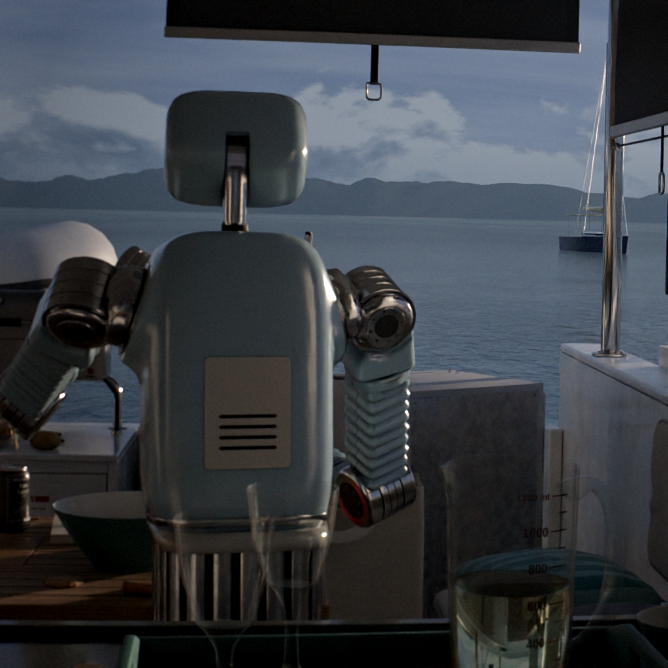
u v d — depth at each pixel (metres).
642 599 3.342
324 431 1.995
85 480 4.426
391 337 2.115
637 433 4.184
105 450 4.510
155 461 1.922
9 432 4.688
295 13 4.717
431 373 4.682
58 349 2.012
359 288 2.107
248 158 2.056
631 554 4.220
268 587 1.935
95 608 2.255
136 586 2.316
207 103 2.064
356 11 4.752
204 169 2.027
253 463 1.944
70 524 2.434
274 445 1.956
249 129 2.049
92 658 1.361
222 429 1.933
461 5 4.813
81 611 2.251
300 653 1.354
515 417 4.421
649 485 4.032
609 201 4.914
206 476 1.923
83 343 1.987
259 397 1.953
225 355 1.944
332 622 1.489
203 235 1.976
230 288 1.956
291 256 1.998
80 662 1.347
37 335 1.996
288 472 1.963
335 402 4.415
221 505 1.930
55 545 2.649
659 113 3.901
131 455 4.831
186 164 2.020
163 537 1.908
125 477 4.655
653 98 4.026
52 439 4.466
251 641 1.344
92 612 2.254
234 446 1.936
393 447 2.230
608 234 4.914
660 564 3.609
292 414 1.970
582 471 4.947
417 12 4.788
